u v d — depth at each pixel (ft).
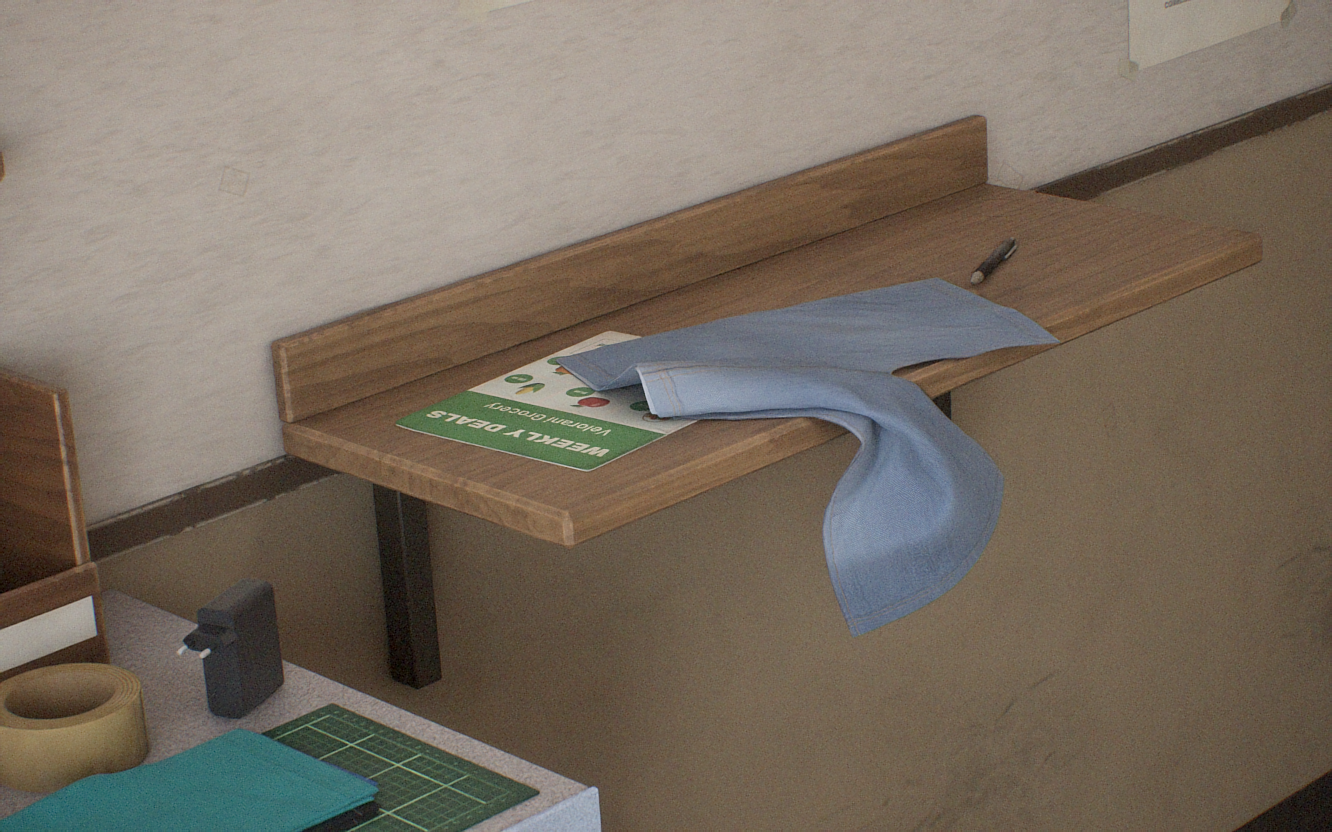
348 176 7.883
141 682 7.014
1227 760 11.692
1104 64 10.164
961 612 10.235
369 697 6.855
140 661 7.133
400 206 8.035
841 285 8.732
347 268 7.947
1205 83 10.616
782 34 8.976
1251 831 11.906
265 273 7.752
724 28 8.791
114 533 7.550
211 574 7.833
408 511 8.112
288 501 7.970
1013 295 8.537
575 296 8.480
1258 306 11.168
